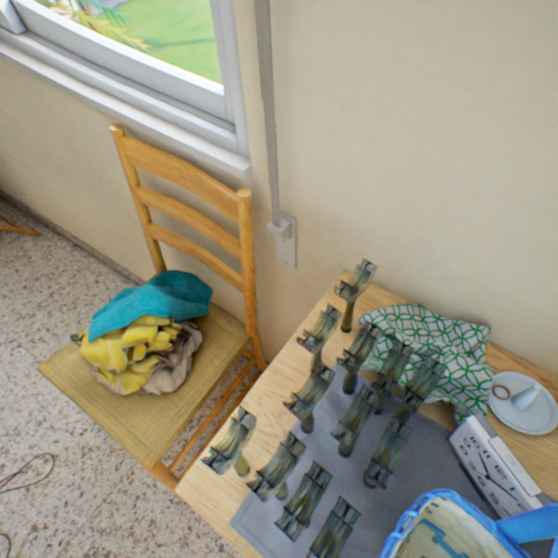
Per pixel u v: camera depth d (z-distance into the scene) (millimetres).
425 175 564
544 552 548
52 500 1334
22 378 1574
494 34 420
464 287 663
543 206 501
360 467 600
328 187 690
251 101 665
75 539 1273
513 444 615
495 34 419
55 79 966
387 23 466
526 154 473
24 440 1443
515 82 434
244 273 936
